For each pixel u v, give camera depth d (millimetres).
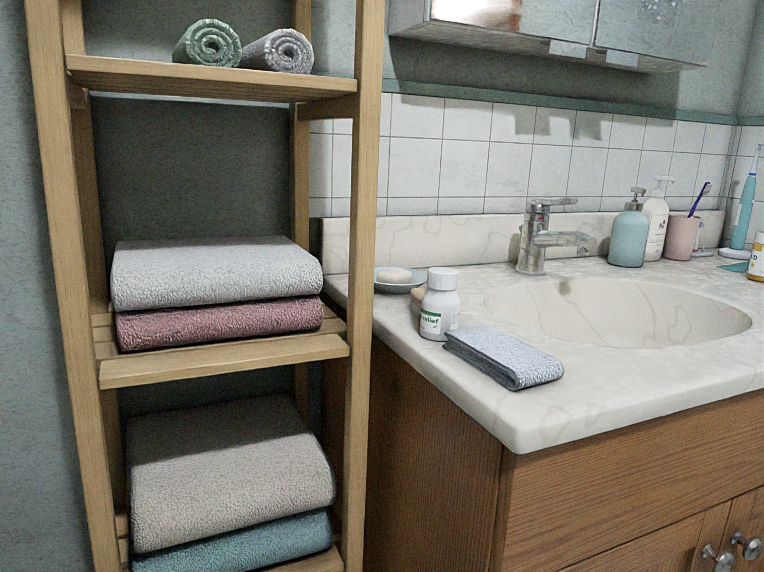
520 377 508
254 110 831
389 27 882
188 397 905
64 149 474
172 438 778
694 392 546
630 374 567
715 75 1257
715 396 566
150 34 744
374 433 769
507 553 502
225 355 618
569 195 1139
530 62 1025
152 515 634
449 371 555
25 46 686
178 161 803
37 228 746
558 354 614
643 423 541
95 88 674
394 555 734
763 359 624
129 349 605
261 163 857
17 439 805
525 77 1029
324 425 996
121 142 764
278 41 589
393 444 710
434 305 625
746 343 676
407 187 968
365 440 702
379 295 816
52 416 819
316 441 790
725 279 1026
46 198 478
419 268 1002
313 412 1019
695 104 1252
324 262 913
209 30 557
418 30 836
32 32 441
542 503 504
